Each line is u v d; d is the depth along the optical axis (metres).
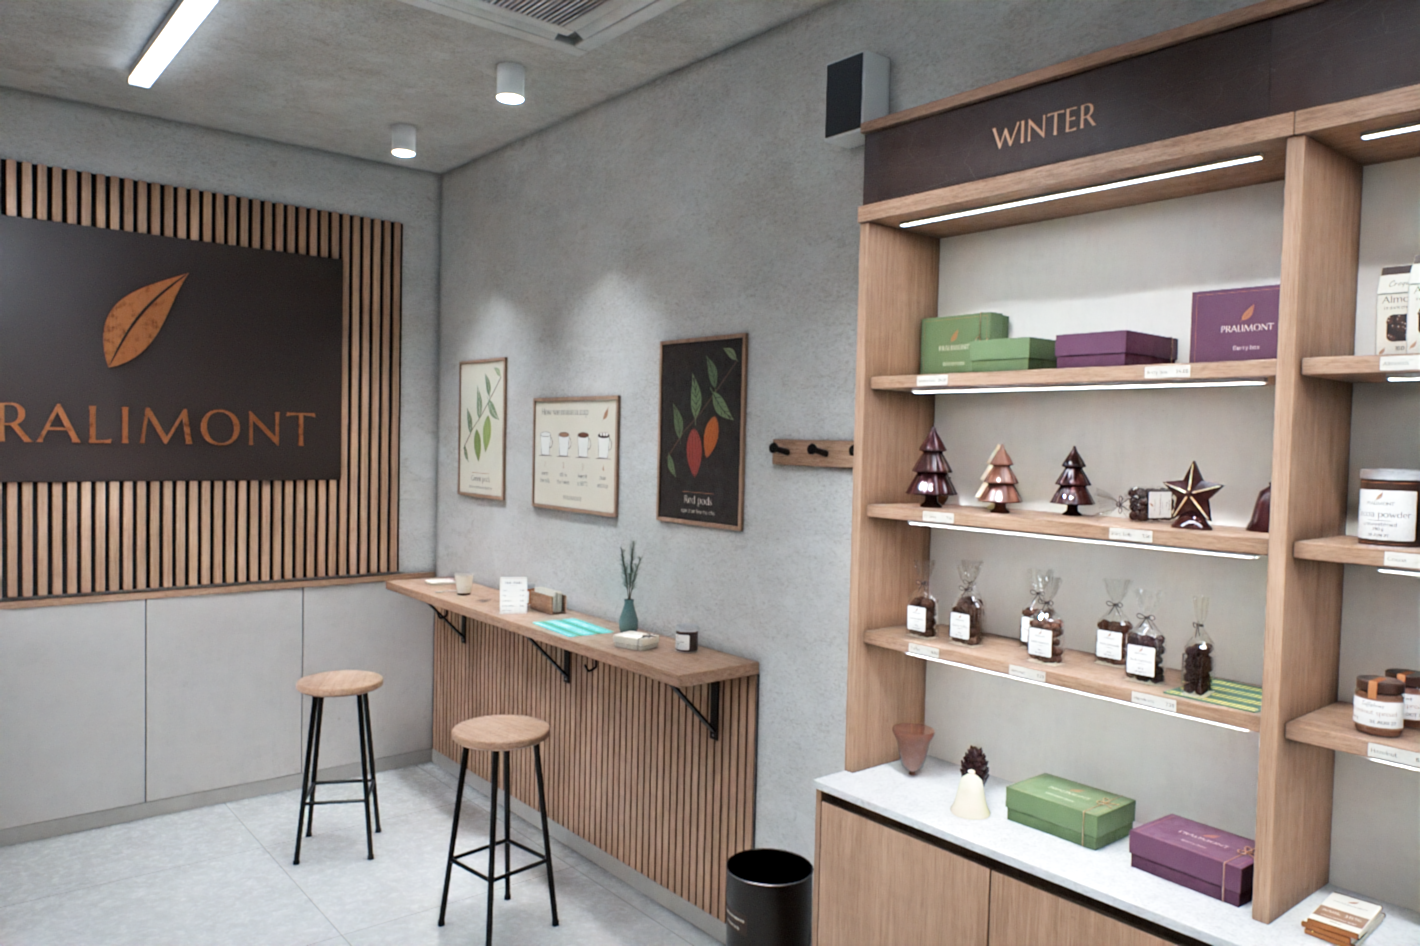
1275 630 1.749
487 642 4.652
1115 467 2.274
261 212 4.502
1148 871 1.966
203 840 4.095
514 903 3.610
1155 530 1.939
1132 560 2.244
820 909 2.467
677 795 3.552
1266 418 2.025
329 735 4.798
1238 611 2.069
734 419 3.304
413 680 5.057
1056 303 2.386
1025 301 2.450
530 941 3.342
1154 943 1.817
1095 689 2.036
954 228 2.517
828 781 2.456
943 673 2.647
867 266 2.469
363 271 4.789
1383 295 1.762
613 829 3.854
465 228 4.838
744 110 3.268
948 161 2.287
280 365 4.553
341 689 3.883
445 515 5.029
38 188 3.952
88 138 4.077
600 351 3.933
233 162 4.428
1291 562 1.752
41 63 3.626
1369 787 1.888
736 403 3.295
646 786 3.685
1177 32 1.865
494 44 3.348
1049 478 2.403
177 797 4.389
